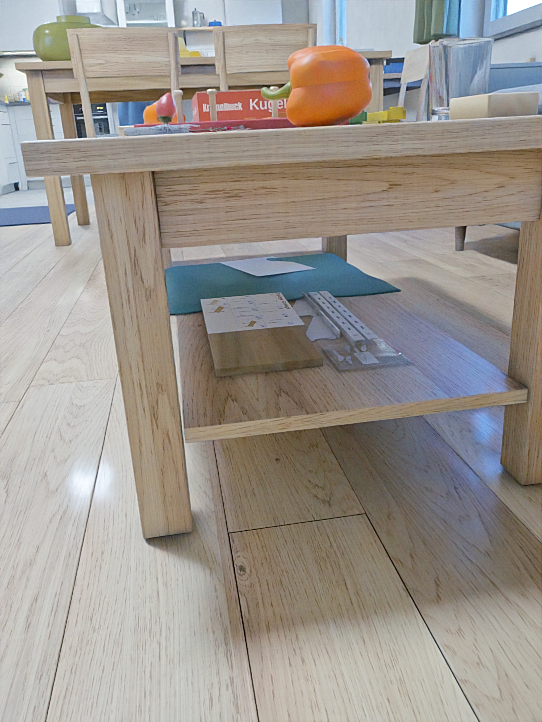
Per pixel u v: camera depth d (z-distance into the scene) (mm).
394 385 729
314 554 647
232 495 760
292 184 595
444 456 825
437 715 463
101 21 6601
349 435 897
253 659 521
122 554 662
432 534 668
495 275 1814
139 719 471
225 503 744
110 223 562
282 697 484
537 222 655
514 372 732
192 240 597
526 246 680
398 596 583
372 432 902
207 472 816
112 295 584
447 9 3542
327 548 655
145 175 554
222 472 814
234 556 650
